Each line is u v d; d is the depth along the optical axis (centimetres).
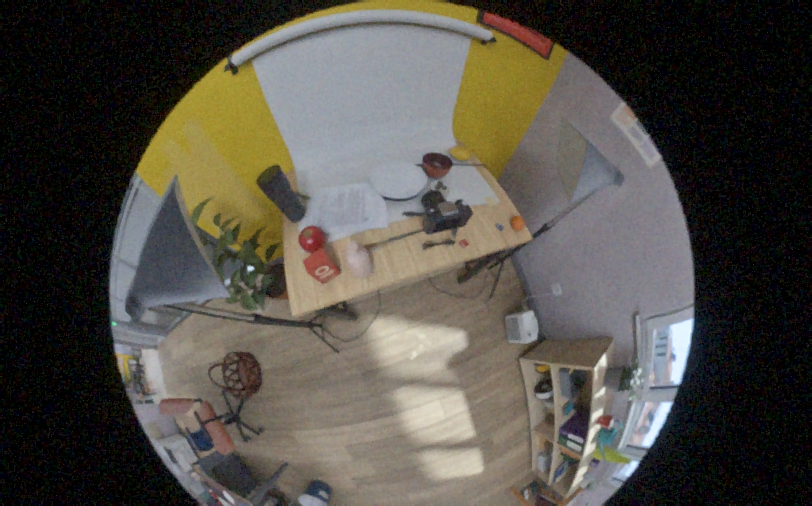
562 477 43.6
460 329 120.9
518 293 128.8
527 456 93.3
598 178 20.4
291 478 79.8
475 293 127.0
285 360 109.9
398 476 91.6
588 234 56.6
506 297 127.5
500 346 119.0
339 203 53.6
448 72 28.0
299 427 97.9
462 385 112.2
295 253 49.5
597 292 59.3
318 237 43.4
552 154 54.7
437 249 51.4
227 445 46.4
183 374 86.4
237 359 103.8
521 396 109.9
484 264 87.4
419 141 60.5
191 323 105.4
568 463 48.7
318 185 55.6
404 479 90.8
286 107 27.9
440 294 125.8
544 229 60.3
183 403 31.5
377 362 114.0
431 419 105.8
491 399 109.7
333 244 50.5
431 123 55.4
